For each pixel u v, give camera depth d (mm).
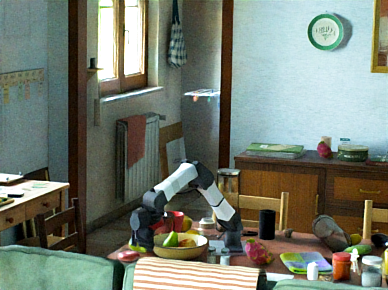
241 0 5989
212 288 3225
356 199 5461
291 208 5593
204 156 8993
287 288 3173
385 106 5790
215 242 4087
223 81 6092
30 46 6247
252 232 4291
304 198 5560
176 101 8883
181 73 8954
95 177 7329
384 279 3653
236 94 6084
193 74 8917
